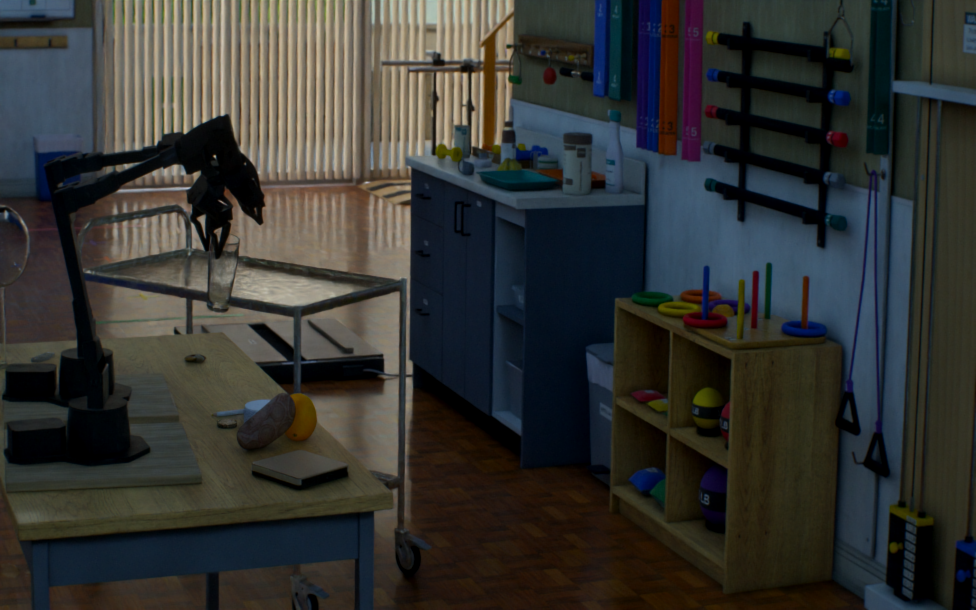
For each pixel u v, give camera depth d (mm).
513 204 6917
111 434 3707
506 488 6778
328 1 14446
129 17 13910
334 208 13492
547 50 7894
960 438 5103
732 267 6450
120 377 4385
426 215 7954
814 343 5748
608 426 6780
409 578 5815
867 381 5632
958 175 5078
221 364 4619
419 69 13836
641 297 6320
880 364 5532
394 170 14775
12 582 5684
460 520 6400
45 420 3738
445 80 14886
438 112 14859
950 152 5111
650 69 6853
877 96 5416
